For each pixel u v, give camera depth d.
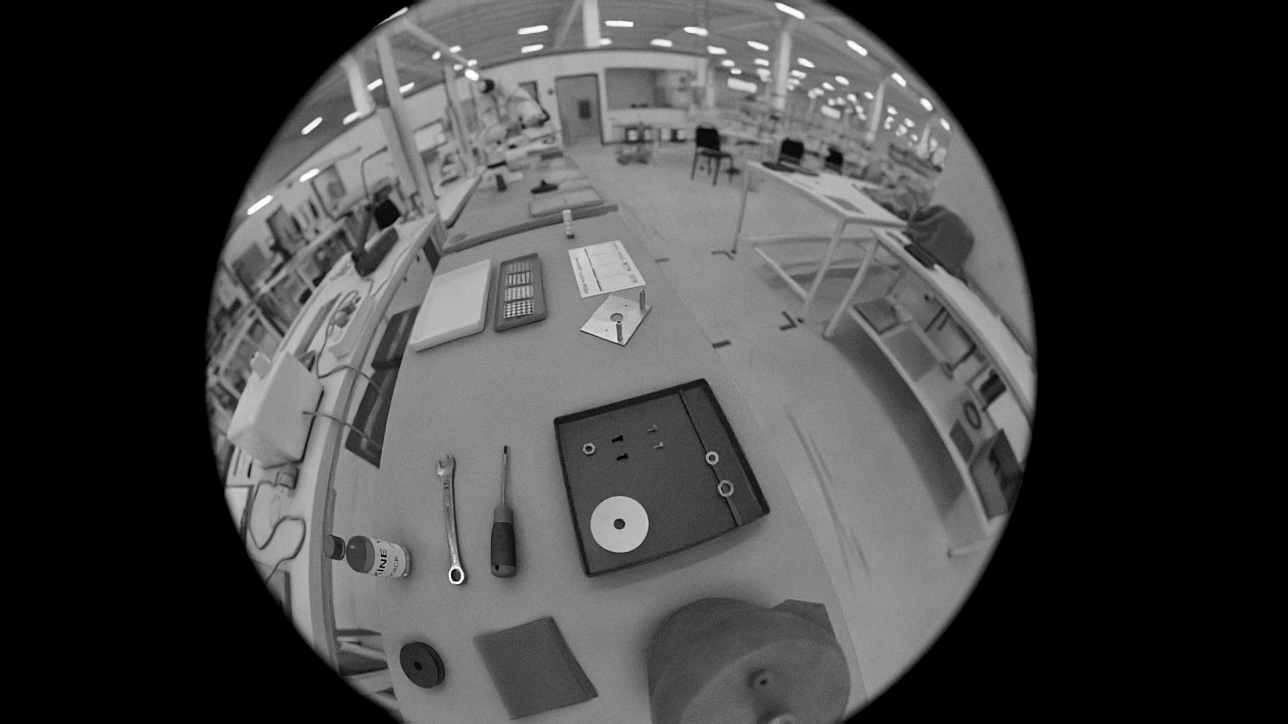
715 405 0.437
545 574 0.305
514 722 0.156
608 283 0.672
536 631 0.249
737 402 0.453
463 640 0.232
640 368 0.509
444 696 0.164
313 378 0.392
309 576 0.187
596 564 0.311
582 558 0.300
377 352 1.056
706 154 3.318
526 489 0.381
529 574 0.304
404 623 0.230
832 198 1.182
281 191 3.125
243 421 0.201
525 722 0.159
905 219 1.174
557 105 5.167
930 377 0.960
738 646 0.119
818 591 0.251
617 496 0.352
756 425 0.424
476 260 0.822
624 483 0.380
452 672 0.195
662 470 0.389
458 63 1.169
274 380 0.275
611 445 0.418
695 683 0.104
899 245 0.863
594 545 0.327
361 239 0.704
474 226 1.035
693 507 0.352
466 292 0.701
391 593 0.256
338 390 0.426
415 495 0.367
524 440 0.431
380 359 1.024
